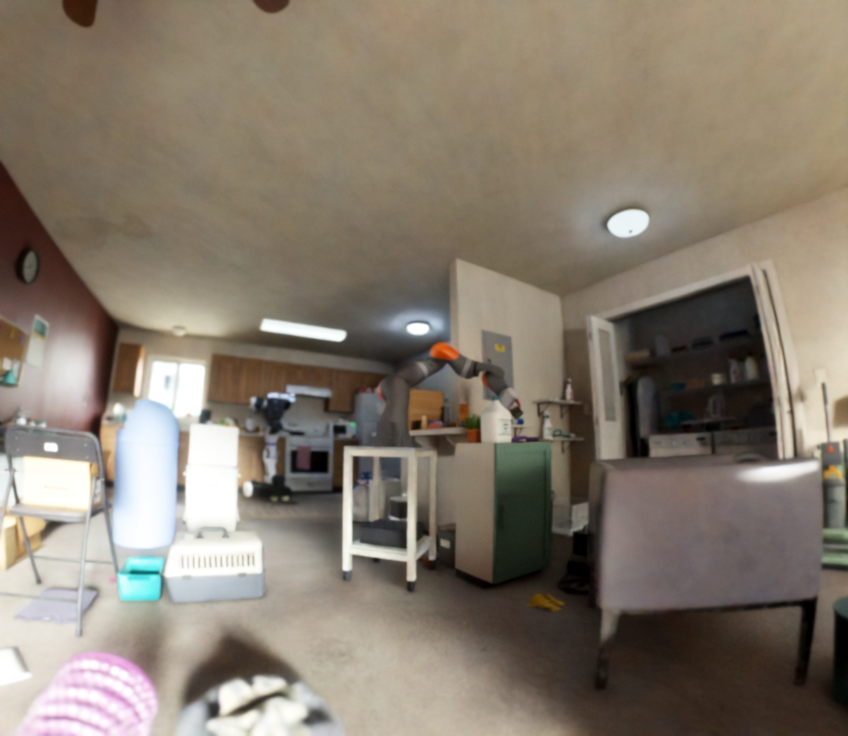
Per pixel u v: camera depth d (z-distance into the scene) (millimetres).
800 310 1789
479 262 3153
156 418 2184
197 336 5317
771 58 912
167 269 3090
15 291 1883
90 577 1355
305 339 5577
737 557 752
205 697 657
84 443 1145
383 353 6432
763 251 2011
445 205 2354
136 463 2044
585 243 2715
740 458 2269
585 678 903
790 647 758
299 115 1556
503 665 1036
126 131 1453
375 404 6035
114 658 568
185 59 1134
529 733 692
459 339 2956
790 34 779
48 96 1092
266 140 1704
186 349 5257
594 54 1151
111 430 4039
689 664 852
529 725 723
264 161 1867
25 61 878
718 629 1010
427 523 2860
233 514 2685
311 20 1058
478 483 1935
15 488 1034
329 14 1039
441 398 2961
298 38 1133
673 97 1274
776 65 932
